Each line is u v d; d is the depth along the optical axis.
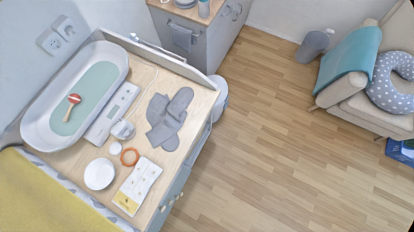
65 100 0.775
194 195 1.485
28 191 0.637
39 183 0.621
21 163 0.653
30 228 0.612
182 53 1.395
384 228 1.335
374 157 1.523
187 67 0.753
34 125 0.716
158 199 0.667
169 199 1.002
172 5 1.046
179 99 0.801
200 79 0.784
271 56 1.932
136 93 0.803
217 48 1.432
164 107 0.775
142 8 1.076
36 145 0.654
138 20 1.092
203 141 1.522
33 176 0.631
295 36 1.918
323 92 1.426
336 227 1.357
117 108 0.761
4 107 0.659
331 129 1.626
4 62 0.600
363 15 1.436
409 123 1.184
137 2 1.019
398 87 1.281
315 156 1.550
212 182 1.515
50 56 0.729
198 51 1.262
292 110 1.707
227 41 1.637
